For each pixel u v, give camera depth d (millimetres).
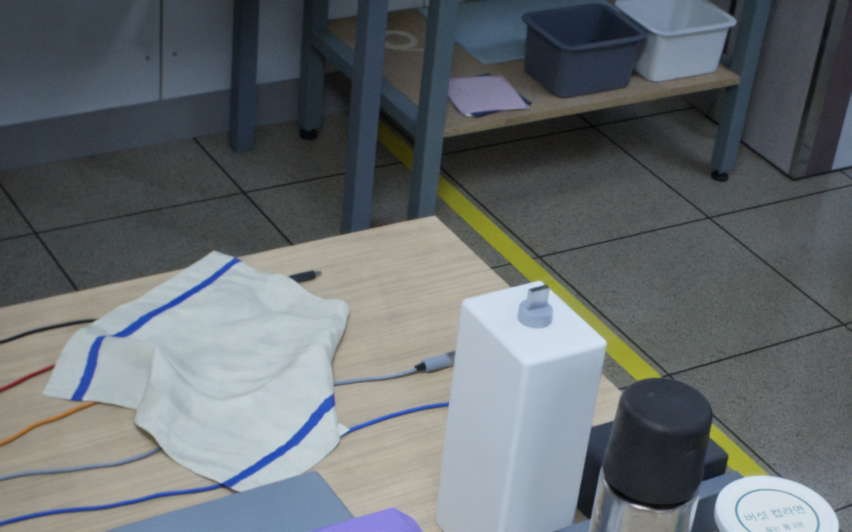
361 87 3060
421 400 1667
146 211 3365
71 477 1504
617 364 3157
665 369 3165
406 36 3561
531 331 1356
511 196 3609
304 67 3594
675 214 3644
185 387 1592
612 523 1259
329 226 3411
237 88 3515
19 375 1612
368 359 1711
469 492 1450
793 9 3706
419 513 1531
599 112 3987
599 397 1712
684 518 1257
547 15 3468
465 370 1403
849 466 3001
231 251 3288
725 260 3517
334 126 3754
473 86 3401
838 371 3240
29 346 1651
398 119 3308
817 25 3656
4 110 3344
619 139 3890
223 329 1707
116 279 3158
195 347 1678
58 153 3465
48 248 3210
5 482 1487
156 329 1698
